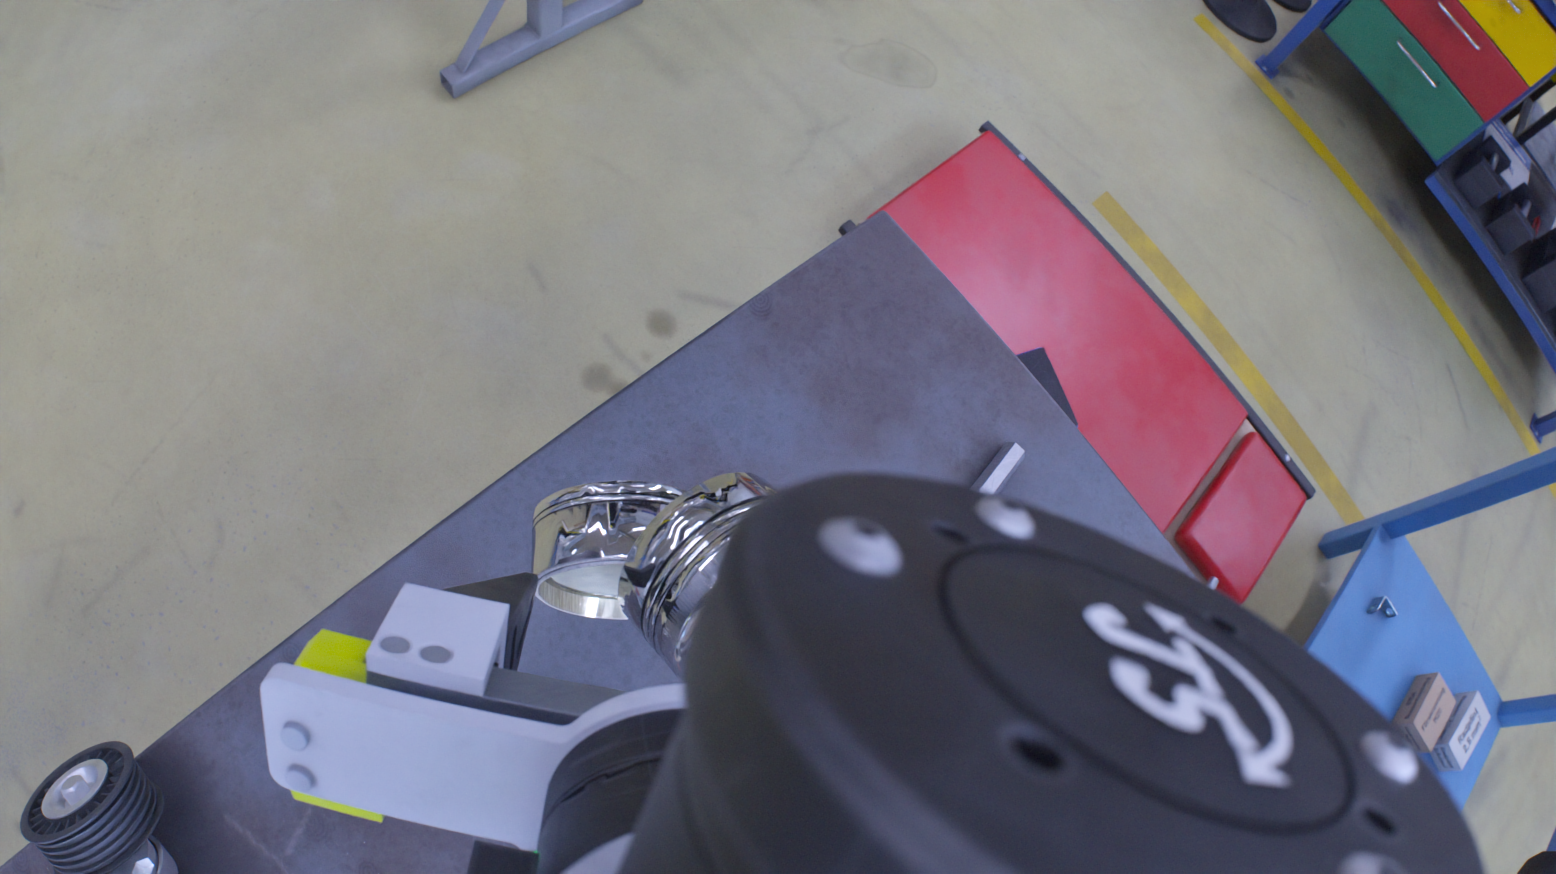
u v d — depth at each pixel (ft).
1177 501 4.319
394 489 3.967
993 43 5.665
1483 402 5.669
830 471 1.242
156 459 3.751
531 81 4.863
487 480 4.071
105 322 3.905
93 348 3.846
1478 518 5.250
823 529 0.174
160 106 4.379
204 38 4.590
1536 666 4.944
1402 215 6.159
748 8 5.349
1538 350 6.131
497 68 4.771
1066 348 4.488
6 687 3.179
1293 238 5.680
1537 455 3.240
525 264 4.470
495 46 4.752
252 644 3.583
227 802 0.933
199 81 4.482
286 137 4.463
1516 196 5.439
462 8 4.971
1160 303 4.810
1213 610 0.216
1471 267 6.214
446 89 4.738
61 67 4.336
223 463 3.826
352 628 1.048
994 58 5.612
